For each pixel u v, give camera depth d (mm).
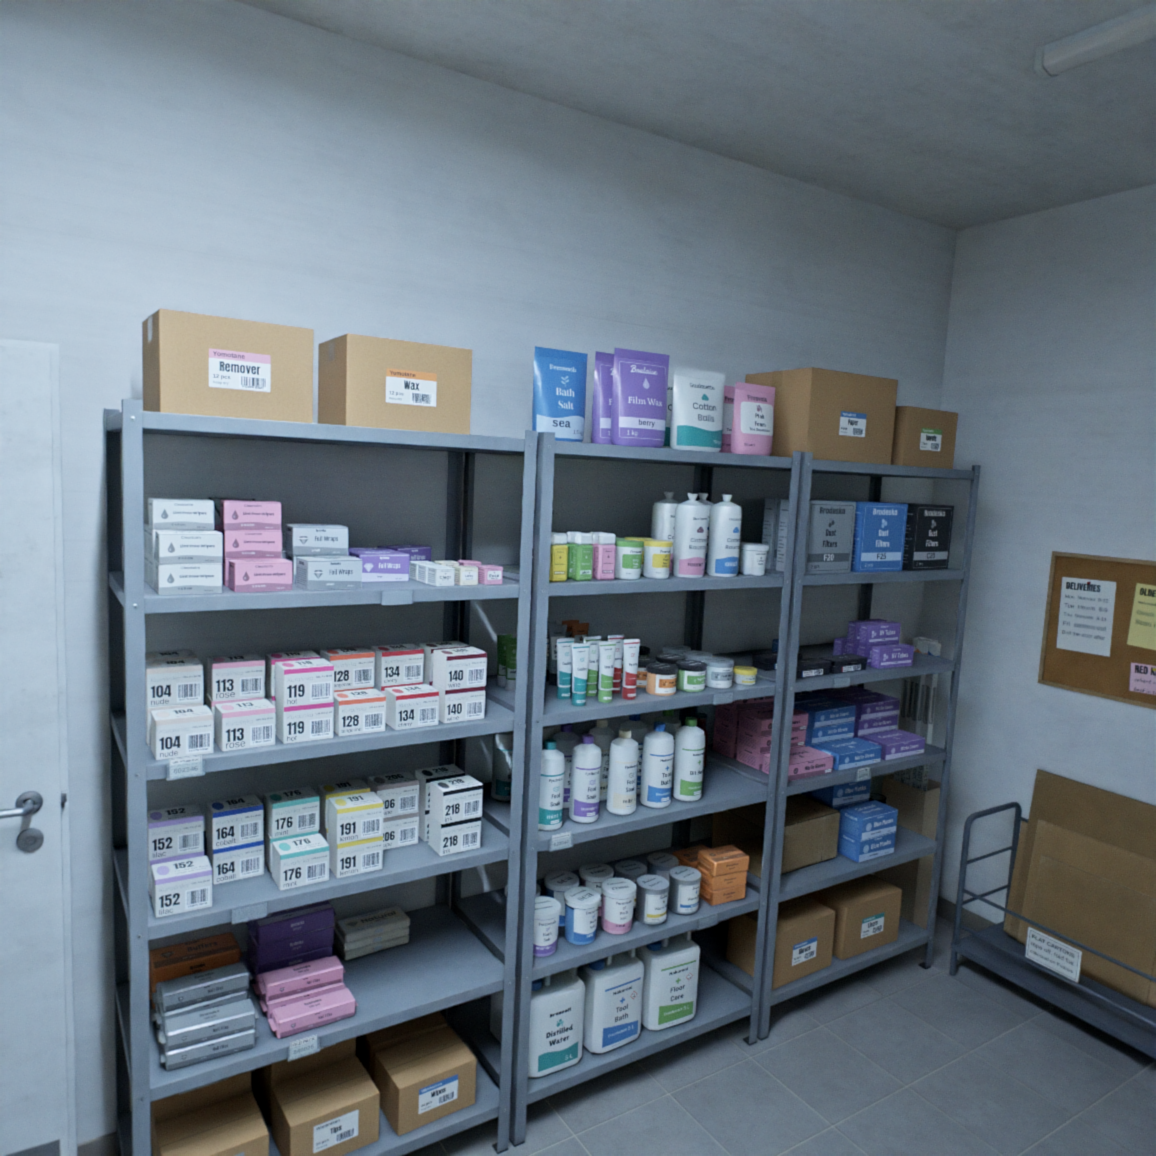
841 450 2751
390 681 2114
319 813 2117
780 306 3103
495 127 2439
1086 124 2508
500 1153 2312
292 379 1820
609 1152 2333
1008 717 3440
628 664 2401
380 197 2289
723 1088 2600
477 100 2400
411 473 2430
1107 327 3093
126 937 2161
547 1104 2500
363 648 2127
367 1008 2104
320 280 2233
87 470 2004
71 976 1997
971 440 3546
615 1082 2604
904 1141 2422
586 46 2188
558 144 2551
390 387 1932
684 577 2475
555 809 2319
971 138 2644
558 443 2144
